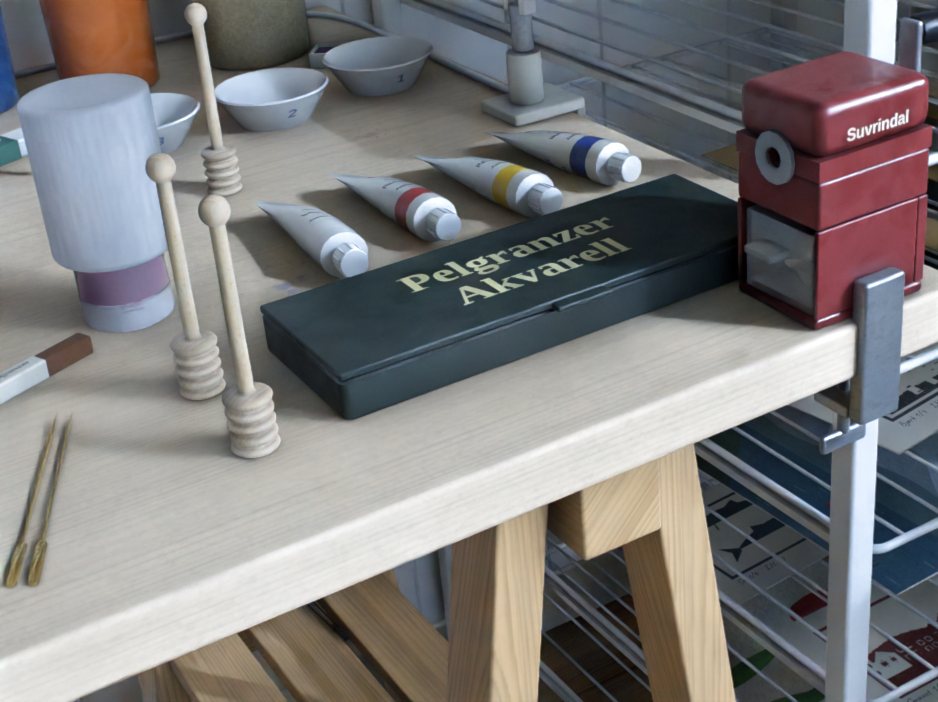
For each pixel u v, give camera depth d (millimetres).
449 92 1000
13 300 765
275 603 555
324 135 946
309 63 1088
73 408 658
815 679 1014
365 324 653
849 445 871
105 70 1041
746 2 1482
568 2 1375
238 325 587
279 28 1077
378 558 572
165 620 532
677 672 792
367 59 1046
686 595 761
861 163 635
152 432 633
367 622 1269
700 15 1459
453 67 1037
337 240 742
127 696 1408
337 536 558
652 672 823
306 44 1106
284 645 1252
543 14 1366
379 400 629
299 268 769
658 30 1440
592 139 830
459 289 676
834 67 654
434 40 1318
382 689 1192
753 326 670
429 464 592
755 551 1342
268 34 1075
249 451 606
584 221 731
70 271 792
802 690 1359
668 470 720
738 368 638
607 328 681
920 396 1072
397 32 1252
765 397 650
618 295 676
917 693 1163
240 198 863
